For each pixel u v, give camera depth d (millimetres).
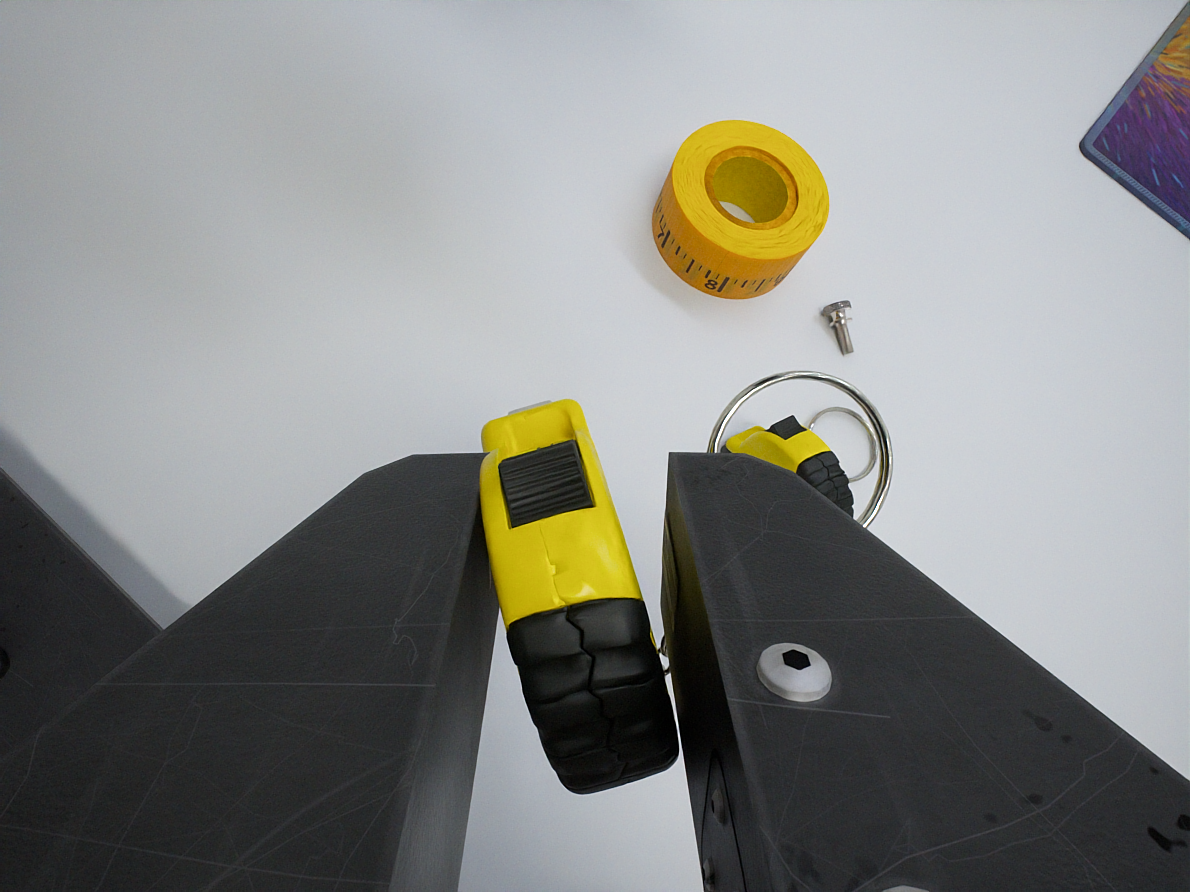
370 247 272
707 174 276
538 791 224
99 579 197
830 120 334
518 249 283
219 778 51
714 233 266
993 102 358
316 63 294
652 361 278
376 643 64
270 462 241
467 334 268
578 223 292
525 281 280
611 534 76
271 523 235
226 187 270
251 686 59
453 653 67
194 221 263
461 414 258
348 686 59
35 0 280
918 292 312
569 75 315
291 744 54
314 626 66
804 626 66
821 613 67
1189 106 378
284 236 268
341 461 245
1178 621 283
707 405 276
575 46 321
